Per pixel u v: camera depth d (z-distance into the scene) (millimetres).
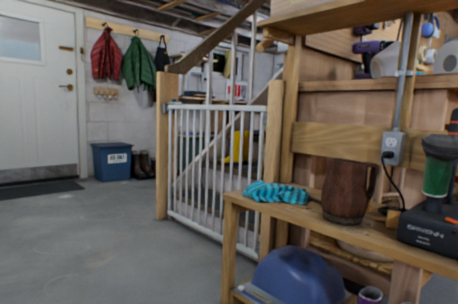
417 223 706
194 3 2736
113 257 1560
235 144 2061
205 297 1255
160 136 2024
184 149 3663
